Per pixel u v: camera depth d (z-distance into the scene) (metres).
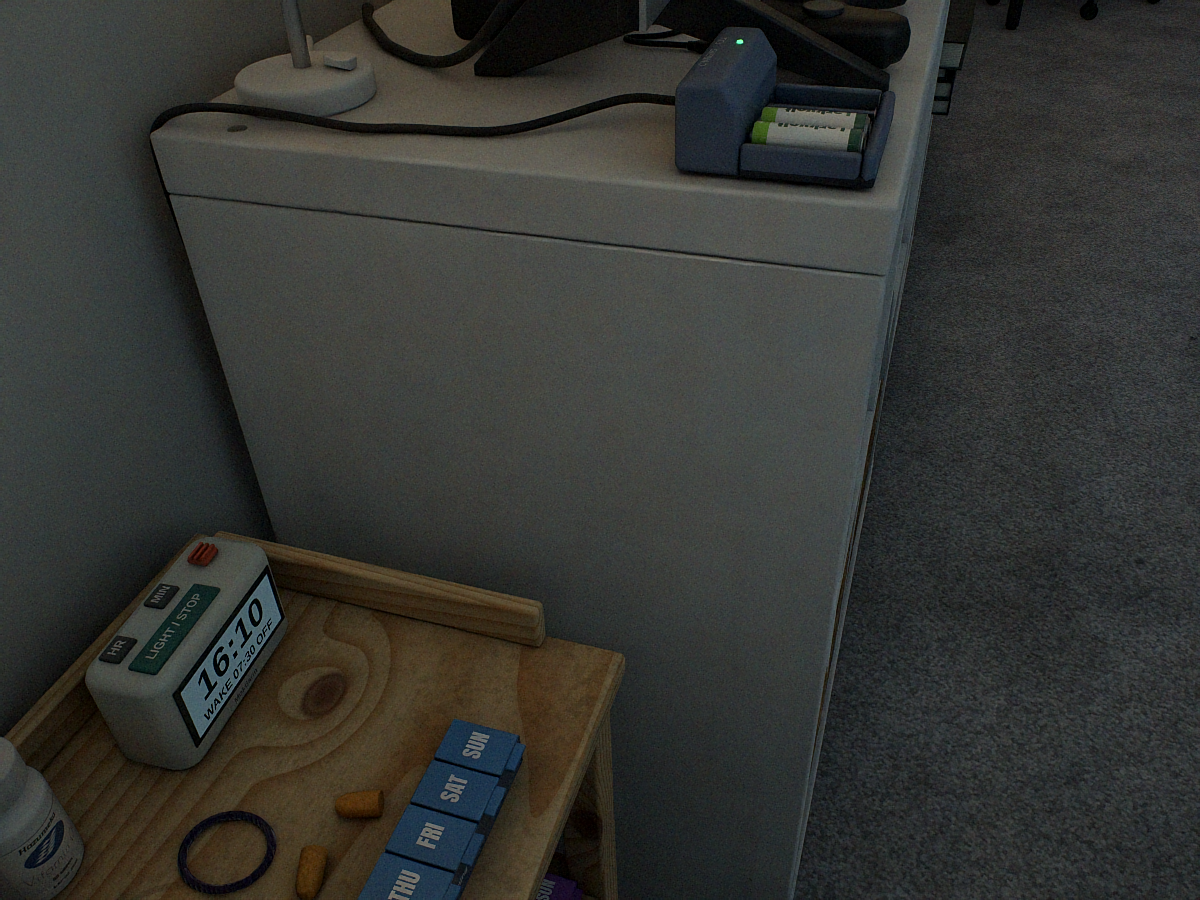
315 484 0.657
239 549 0.564
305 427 0.627
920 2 0.680
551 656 0.580
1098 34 3.178
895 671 1.198
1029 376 1.679
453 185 0.489
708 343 0.496
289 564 0.613
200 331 0.639
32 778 0.459
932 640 1.233
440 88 0.572
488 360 0.548
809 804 1.003
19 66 0.483
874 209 0.430
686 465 0.547
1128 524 1.385
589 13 0.549
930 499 1.441
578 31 0.556
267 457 0.656
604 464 0.566
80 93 0.520
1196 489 1.438
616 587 0.623
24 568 0.537
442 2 0.726
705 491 0.554
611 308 0.502
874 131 0.450
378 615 0.611
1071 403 1.614
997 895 0.976
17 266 0.501
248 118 0.543
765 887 0.771
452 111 0.540
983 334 1.789
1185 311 1.826
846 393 0.488
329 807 0.507
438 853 0.459
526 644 0.585
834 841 1.027
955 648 1.222
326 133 0.520
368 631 0.601
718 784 0.711
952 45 1.465
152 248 0.587
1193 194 2.218
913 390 1.659
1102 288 1.904
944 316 1.843
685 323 0.493
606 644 0.659
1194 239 2.048
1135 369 1.684
